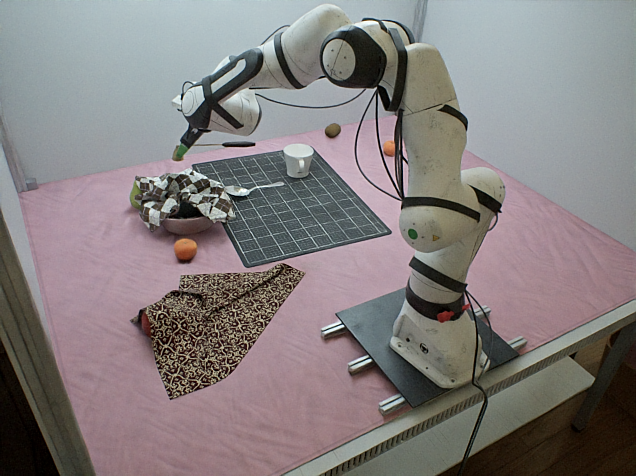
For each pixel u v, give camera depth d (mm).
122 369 1106
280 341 1191
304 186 1742
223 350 1160
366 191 1740
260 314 1255
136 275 1347
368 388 1099
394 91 908
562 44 1571
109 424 1001
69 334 1176
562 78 1600
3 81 1474
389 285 1365
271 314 1257
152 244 1454
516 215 1668
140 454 955
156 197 1458
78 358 1124
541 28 1617
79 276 1333
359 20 1935
